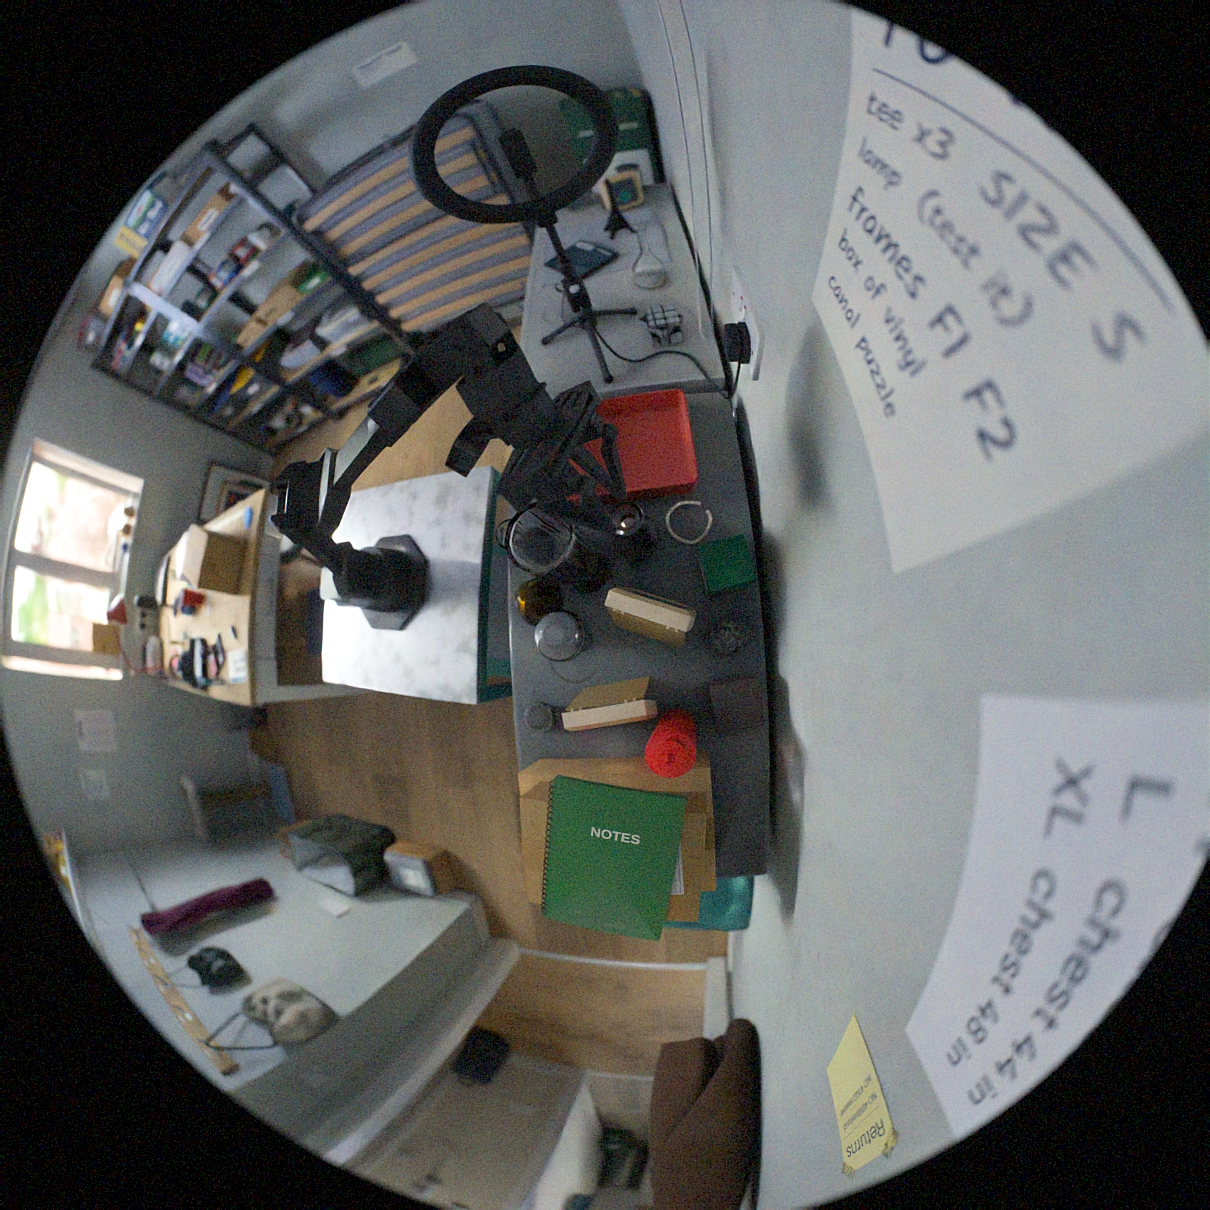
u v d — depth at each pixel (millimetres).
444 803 1442
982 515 107
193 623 949
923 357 118
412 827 1457
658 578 589
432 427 1682
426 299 1163
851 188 102
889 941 142
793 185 157
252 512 898
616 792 399
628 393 656
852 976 171
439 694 705
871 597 226
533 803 425
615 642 589
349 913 1014
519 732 598
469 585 719
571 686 592
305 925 821
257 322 922
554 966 1264
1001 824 84
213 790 1280
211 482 1467
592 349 663
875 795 210
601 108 197
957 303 82
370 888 1253
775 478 455
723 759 540
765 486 520
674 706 562
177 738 1117
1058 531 68
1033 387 62
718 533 581
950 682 137
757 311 367
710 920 775
